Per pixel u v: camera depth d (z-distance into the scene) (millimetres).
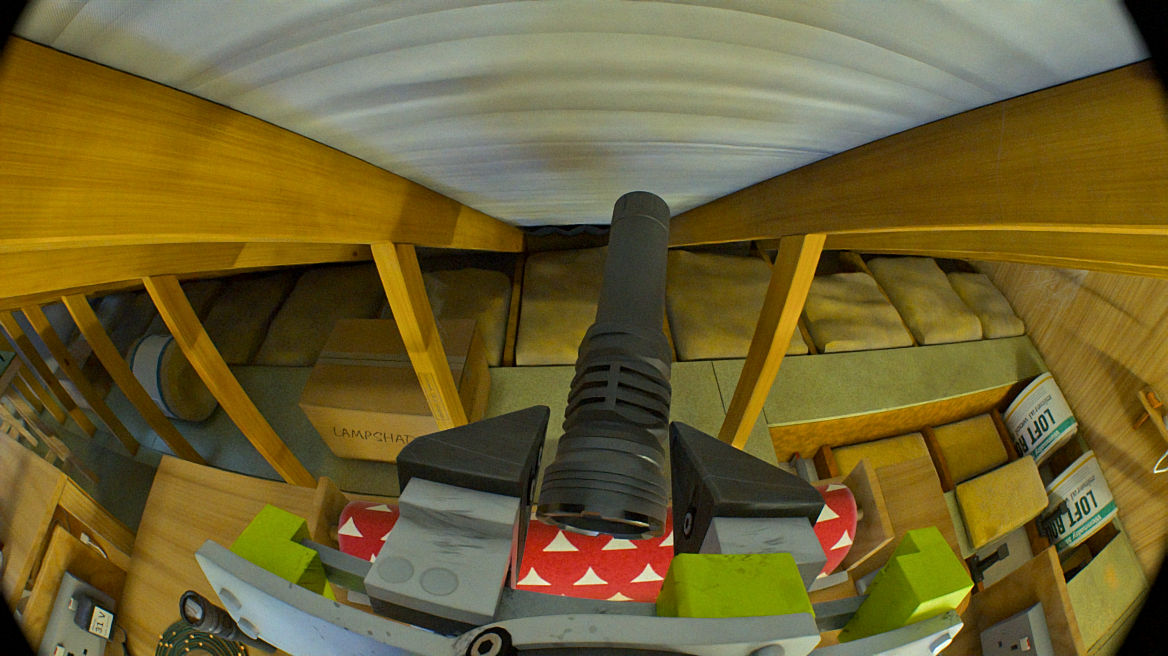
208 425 1401
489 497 84
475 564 71
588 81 290
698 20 192
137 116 136
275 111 265
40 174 73
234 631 262
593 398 144
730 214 906
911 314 1747
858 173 426
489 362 1648
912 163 324
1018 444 1310
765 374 777
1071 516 819
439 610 62
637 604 70
